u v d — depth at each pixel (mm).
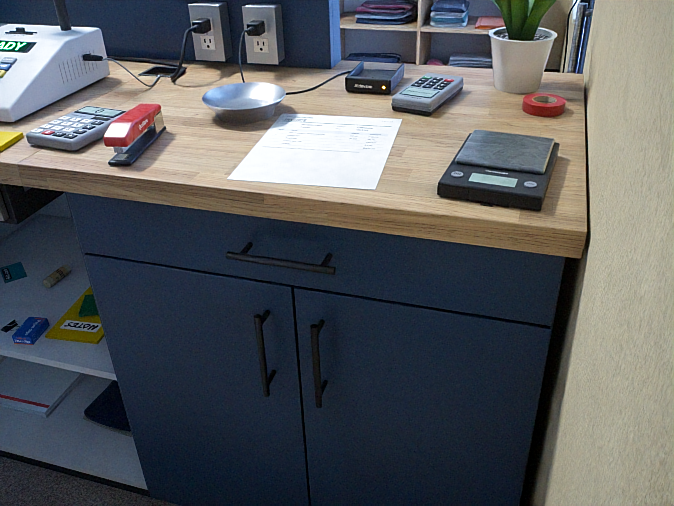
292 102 1213
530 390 969
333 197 872
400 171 937
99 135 1071
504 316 915
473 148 924
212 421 1243
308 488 1267
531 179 850
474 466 1087
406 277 933
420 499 1173
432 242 889
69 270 1625
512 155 899
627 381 421
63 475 1632
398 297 955
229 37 1416
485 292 905
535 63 1180
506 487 1090
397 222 850
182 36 1460
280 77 1353
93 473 1513
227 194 911
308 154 998
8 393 1708
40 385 1730
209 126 1118
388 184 901
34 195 1175
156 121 1070
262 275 1015
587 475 535
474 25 3898
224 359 1142
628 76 636
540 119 1098
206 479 1349
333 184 905
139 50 1512
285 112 1167
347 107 1180
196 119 1150
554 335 1167
